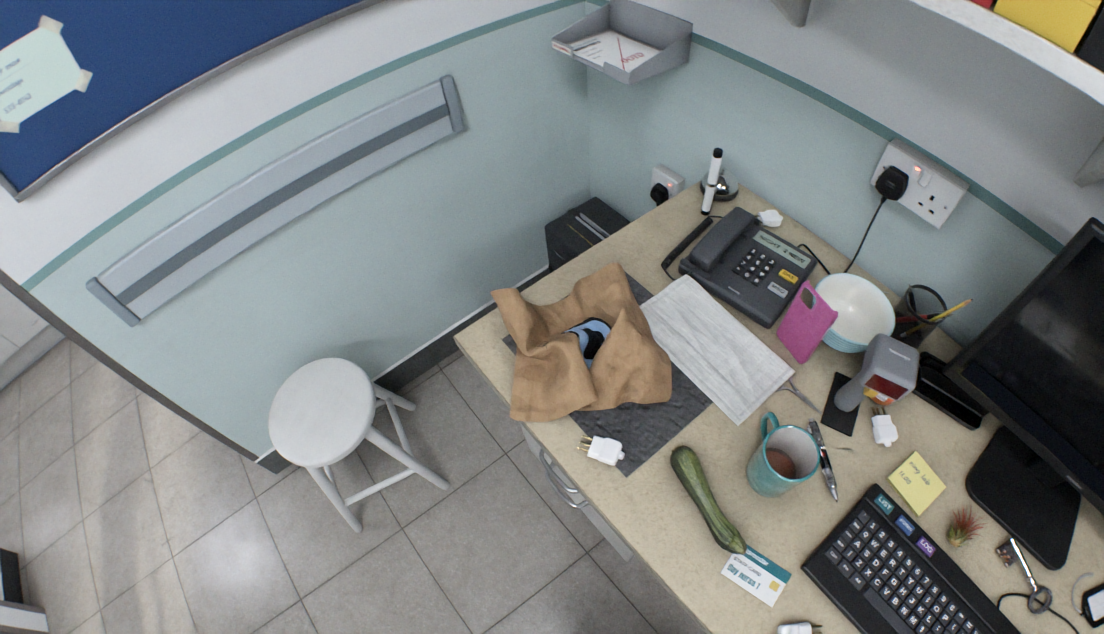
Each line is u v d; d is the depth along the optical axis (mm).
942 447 657
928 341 768
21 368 1723
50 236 604
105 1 460
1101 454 438
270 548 1303
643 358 720
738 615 558
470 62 989
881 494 609
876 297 752
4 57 396
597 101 1268
